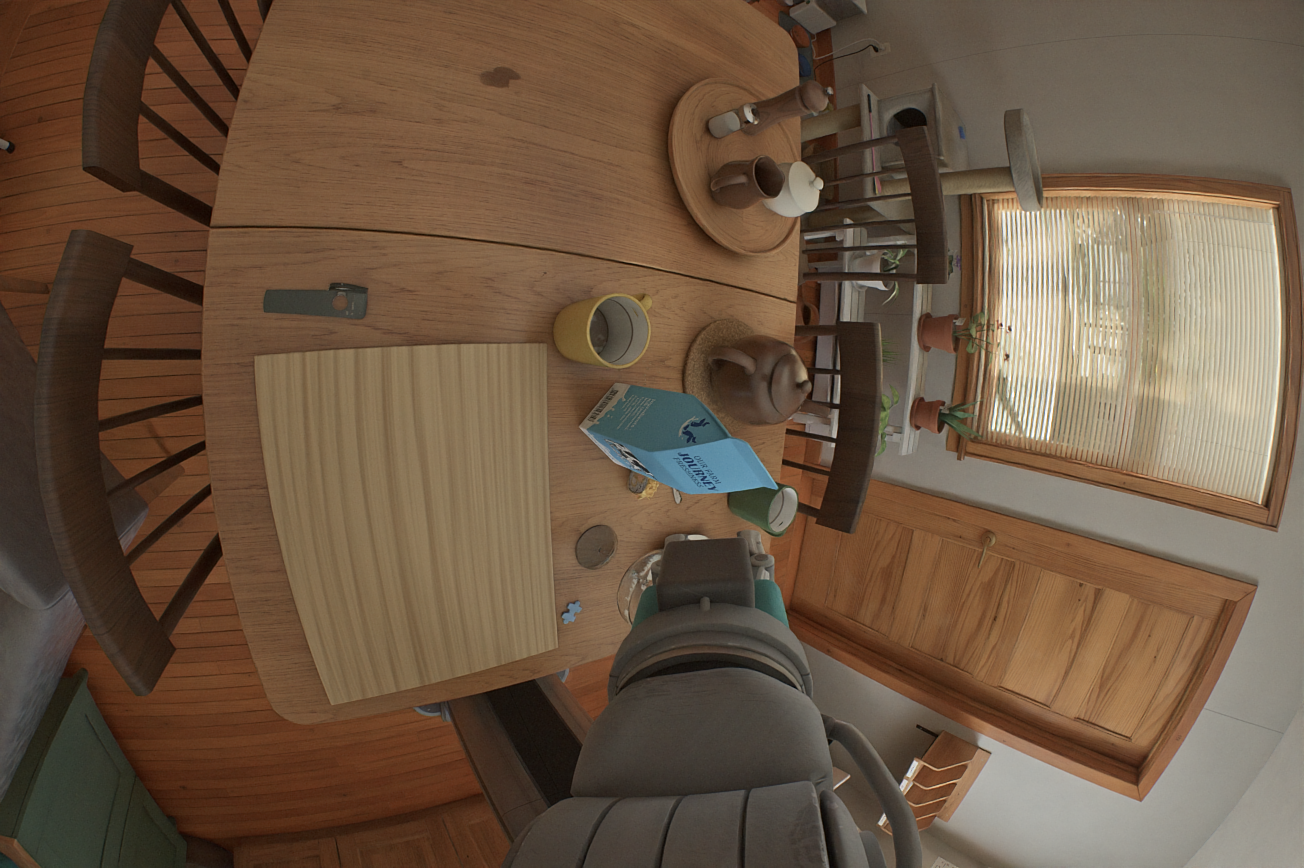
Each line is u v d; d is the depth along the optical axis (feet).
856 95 5.664
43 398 0.487
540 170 1.634
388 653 1.573
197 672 2.634
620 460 1.955
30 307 1.350
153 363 2.271
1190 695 2.173
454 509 1.672
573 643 2.137
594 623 2.192
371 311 1.387
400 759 4.006
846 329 2.654
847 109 4.449
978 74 4.001
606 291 1.917
